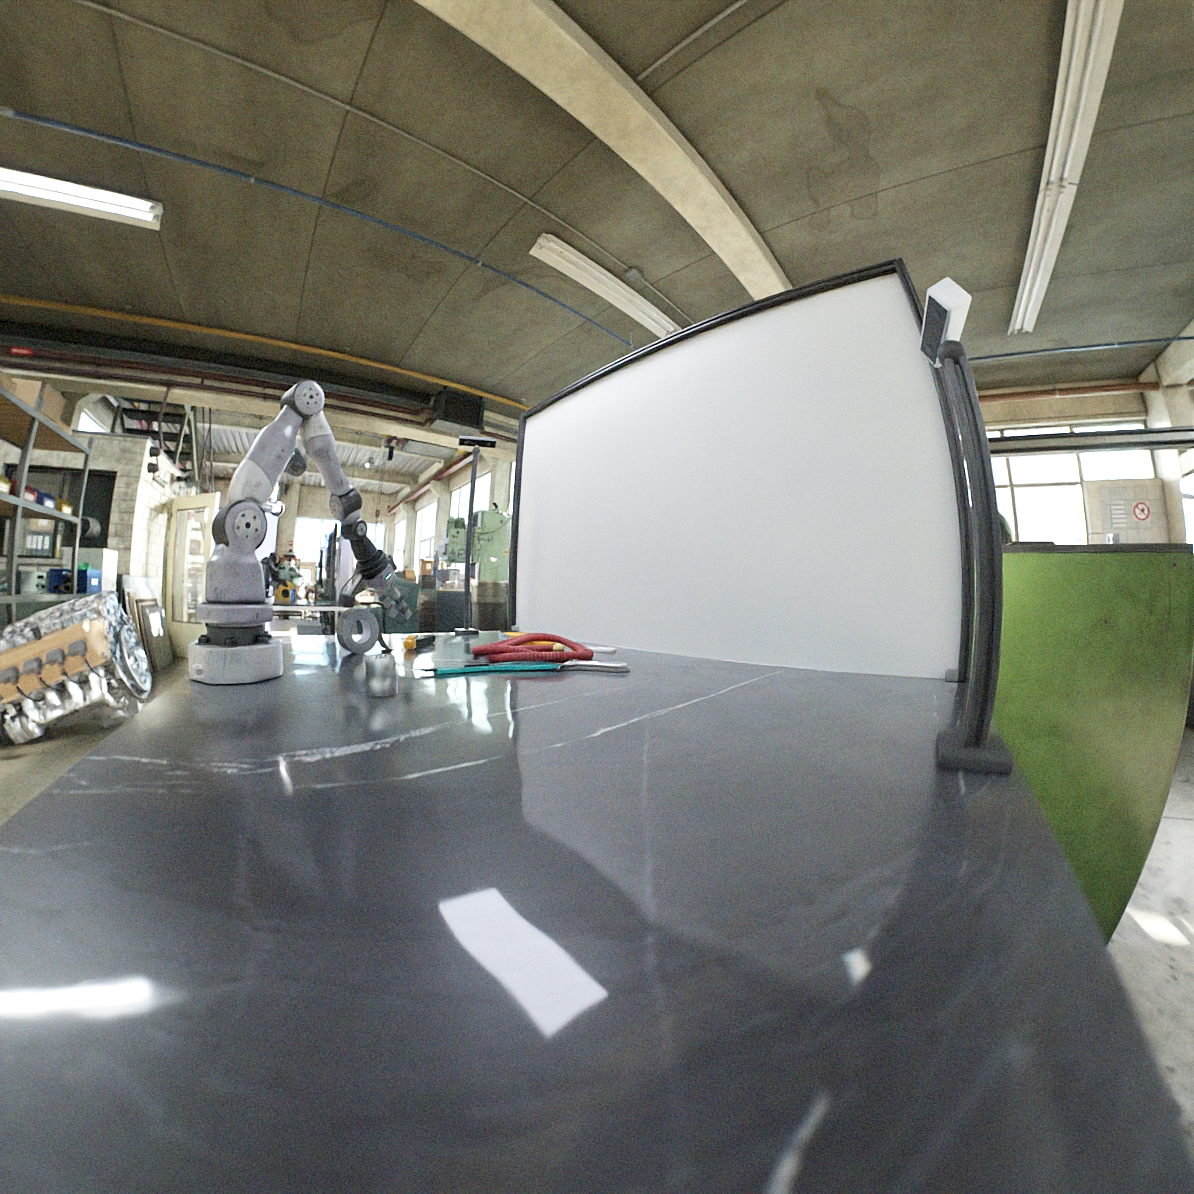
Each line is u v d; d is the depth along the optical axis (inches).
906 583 19.49
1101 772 11.12
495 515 296.65
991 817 4.79
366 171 42.92
